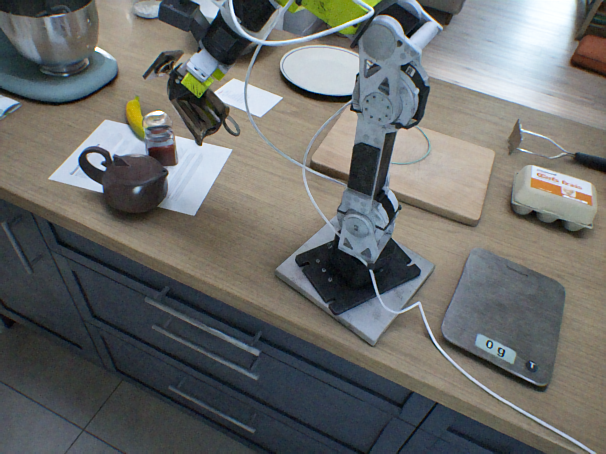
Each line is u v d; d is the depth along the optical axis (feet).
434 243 2.855
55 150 3.092
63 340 4.695
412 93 1.706
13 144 3.092
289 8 1.788
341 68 4.176
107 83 3.687
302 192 3.050
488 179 3.220
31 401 4.853
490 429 2.427
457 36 11.983
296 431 3.574
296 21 10.638
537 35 12.524
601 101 10.398
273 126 3.514
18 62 3.552
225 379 3.568
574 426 2.155
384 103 1.726
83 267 3.258
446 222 2.991
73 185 2.890
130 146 3.193
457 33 12.108
